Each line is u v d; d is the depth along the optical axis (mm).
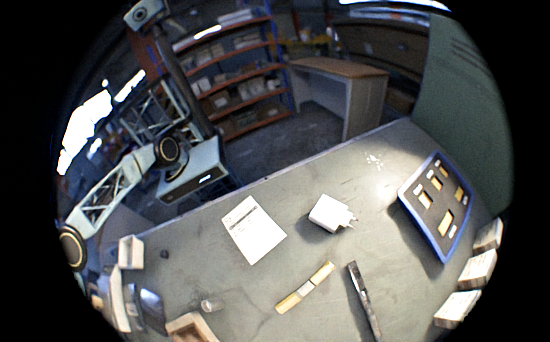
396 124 432
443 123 309
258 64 1425
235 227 319
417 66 914
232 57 2569
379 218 260
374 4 1360
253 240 292
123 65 5791
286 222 307
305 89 1993
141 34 135
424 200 233
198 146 564
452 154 307
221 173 500
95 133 689
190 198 1591
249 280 237
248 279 238
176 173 463
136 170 275
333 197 320
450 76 167
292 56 4368
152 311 150
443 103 267
